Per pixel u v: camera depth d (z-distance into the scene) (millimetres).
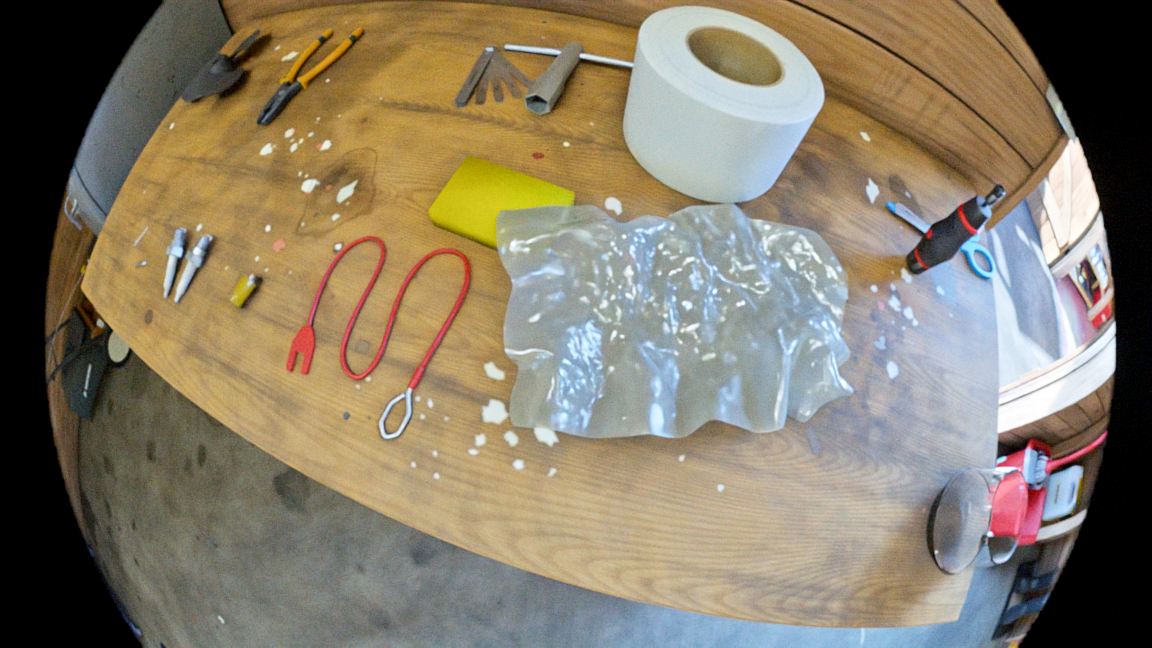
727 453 310
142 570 874
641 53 295
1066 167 1066
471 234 342
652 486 302
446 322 327
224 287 332
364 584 1016
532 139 388
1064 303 1474
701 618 1032
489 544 284
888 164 414
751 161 318
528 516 292
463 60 424
